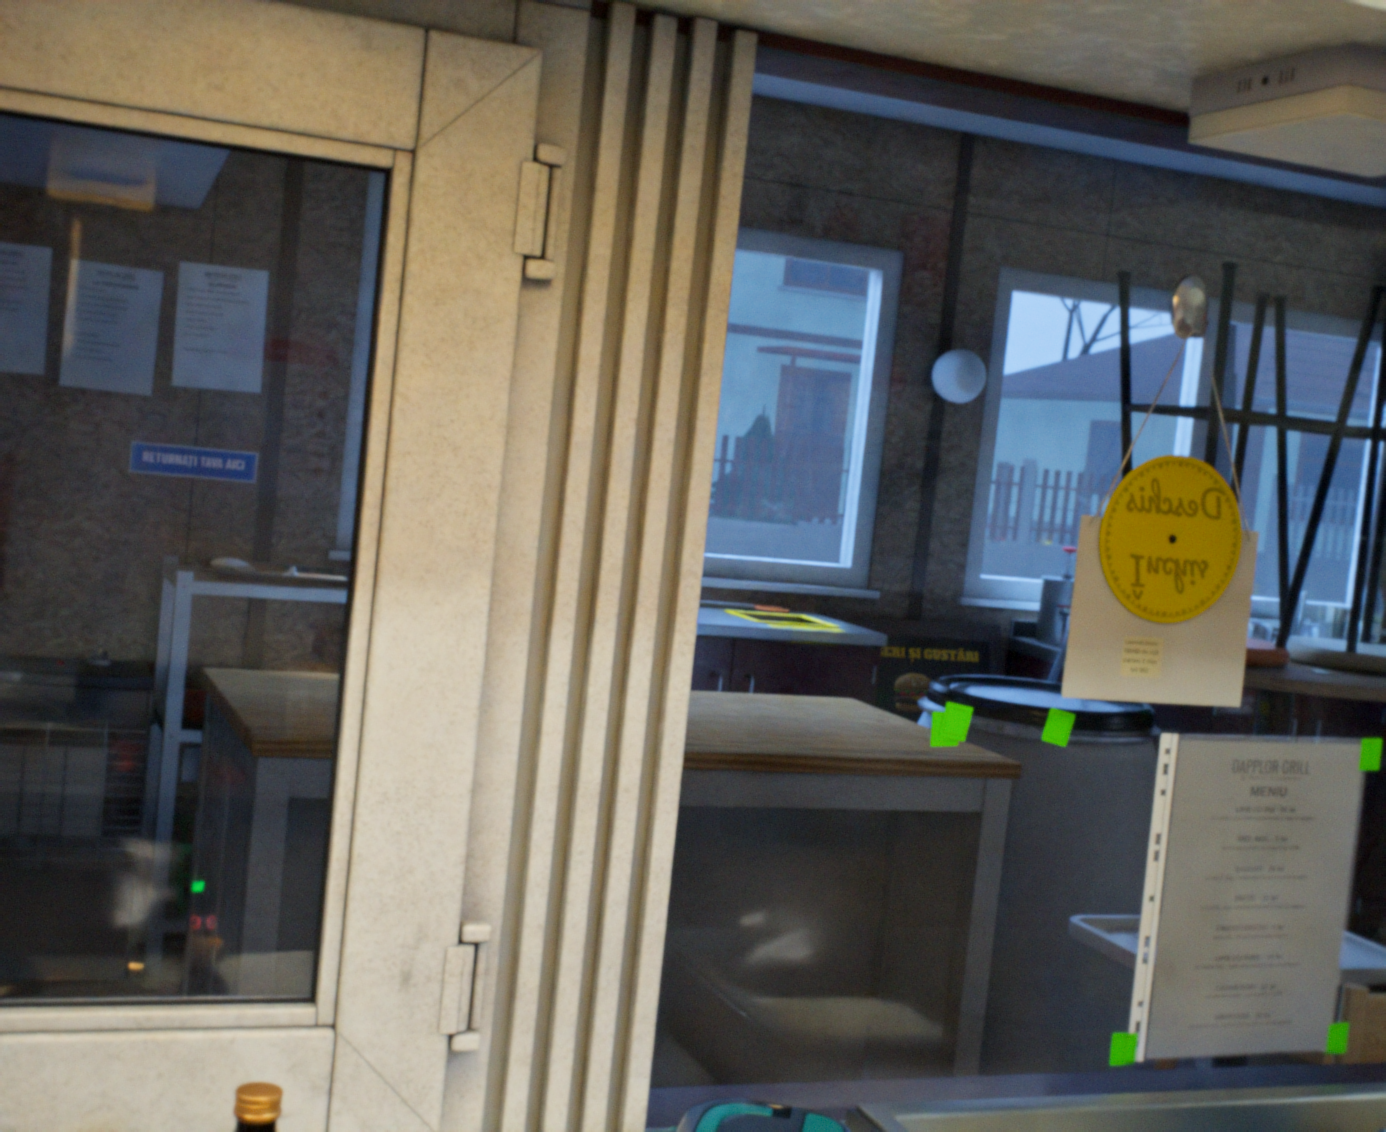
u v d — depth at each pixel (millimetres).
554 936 1477
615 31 1401
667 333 1442
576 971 1467
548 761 1443
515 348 1403
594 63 1414
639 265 1425
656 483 1451
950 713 1584
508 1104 1461
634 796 1472
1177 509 1627
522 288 1400
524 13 1379
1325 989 1763
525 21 1380
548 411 1418
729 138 1441
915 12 1344
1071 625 1600
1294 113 1351
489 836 1436
